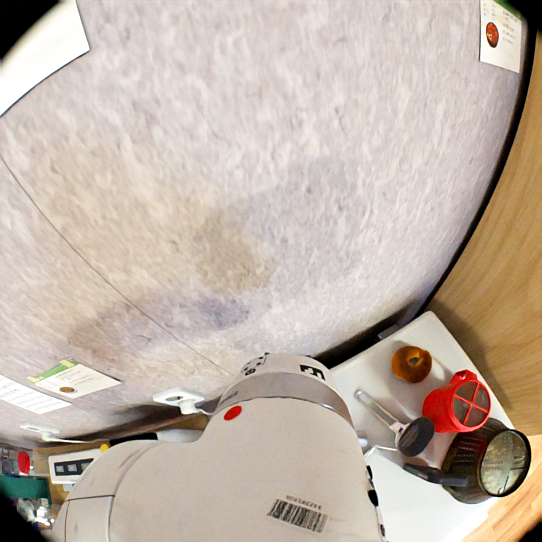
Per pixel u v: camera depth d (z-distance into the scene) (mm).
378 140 173
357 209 230
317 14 79
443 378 420
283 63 103
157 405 427
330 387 105
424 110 159
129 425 490
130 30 55
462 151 221
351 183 200
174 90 93
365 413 416
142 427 543
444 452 316
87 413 341
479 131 202
